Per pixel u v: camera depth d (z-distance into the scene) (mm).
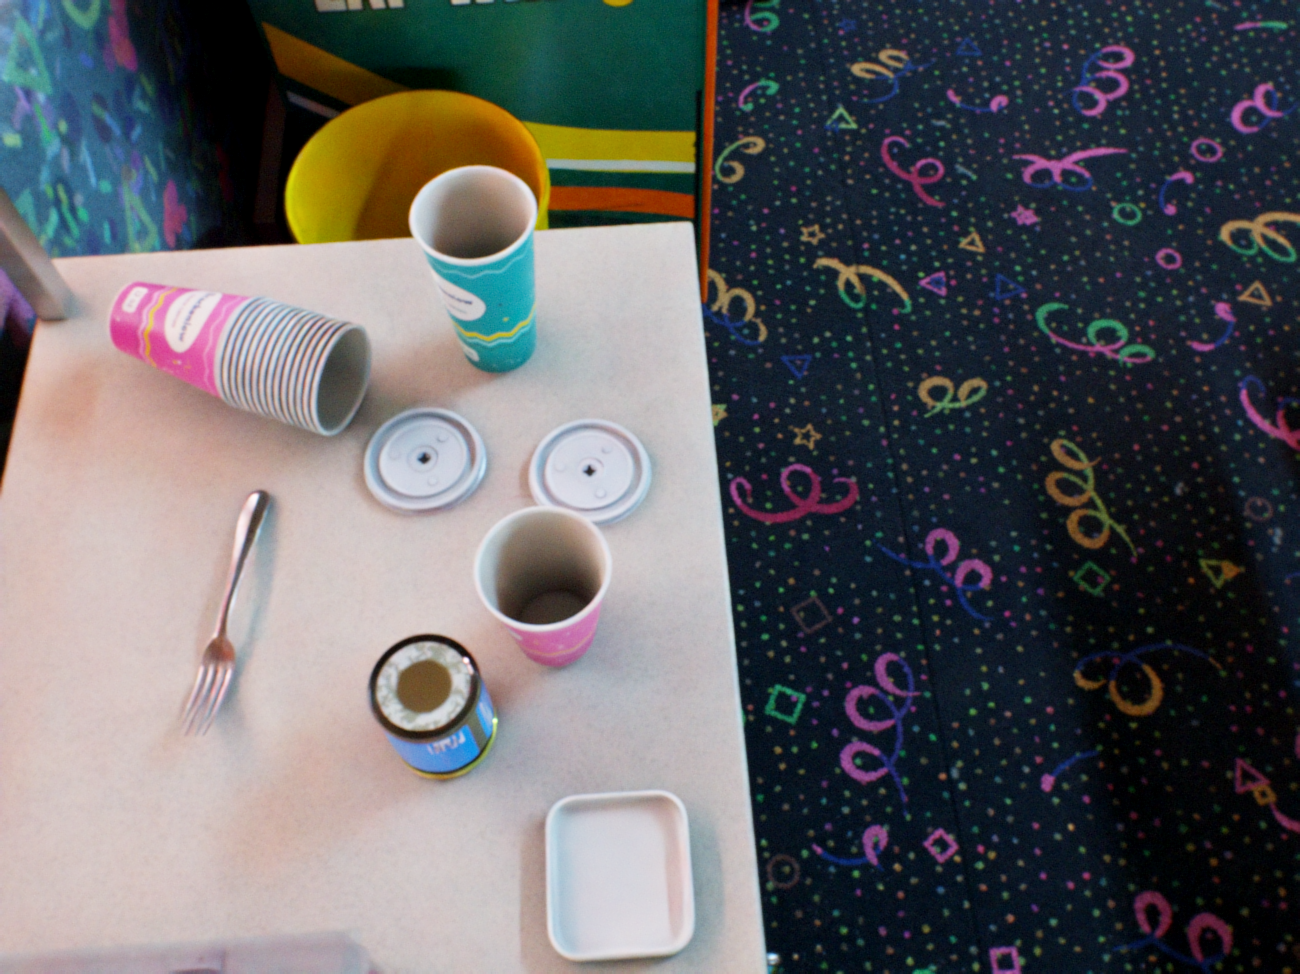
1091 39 2409
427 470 988
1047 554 1889
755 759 1746
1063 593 1859
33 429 1019
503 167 1632
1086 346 2069
